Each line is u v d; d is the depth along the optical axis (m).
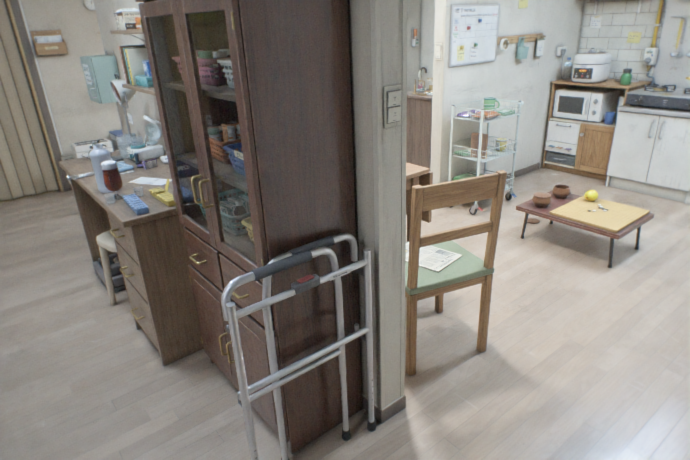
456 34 3.563
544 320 2.471
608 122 4.287
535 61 4.309
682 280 2.777
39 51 4.271
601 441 1.766
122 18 2.496
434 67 3.661
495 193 1.924
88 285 2.998
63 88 4.529
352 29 1.402
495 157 3.692
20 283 3.056
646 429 1.808
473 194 1.880
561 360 2.183
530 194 4.184
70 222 3.999
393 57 1.399
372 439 1.815
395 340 1.795
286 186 1.414
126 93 2.844
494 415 1.900
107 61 3.269
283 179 1.400
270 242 1.435
